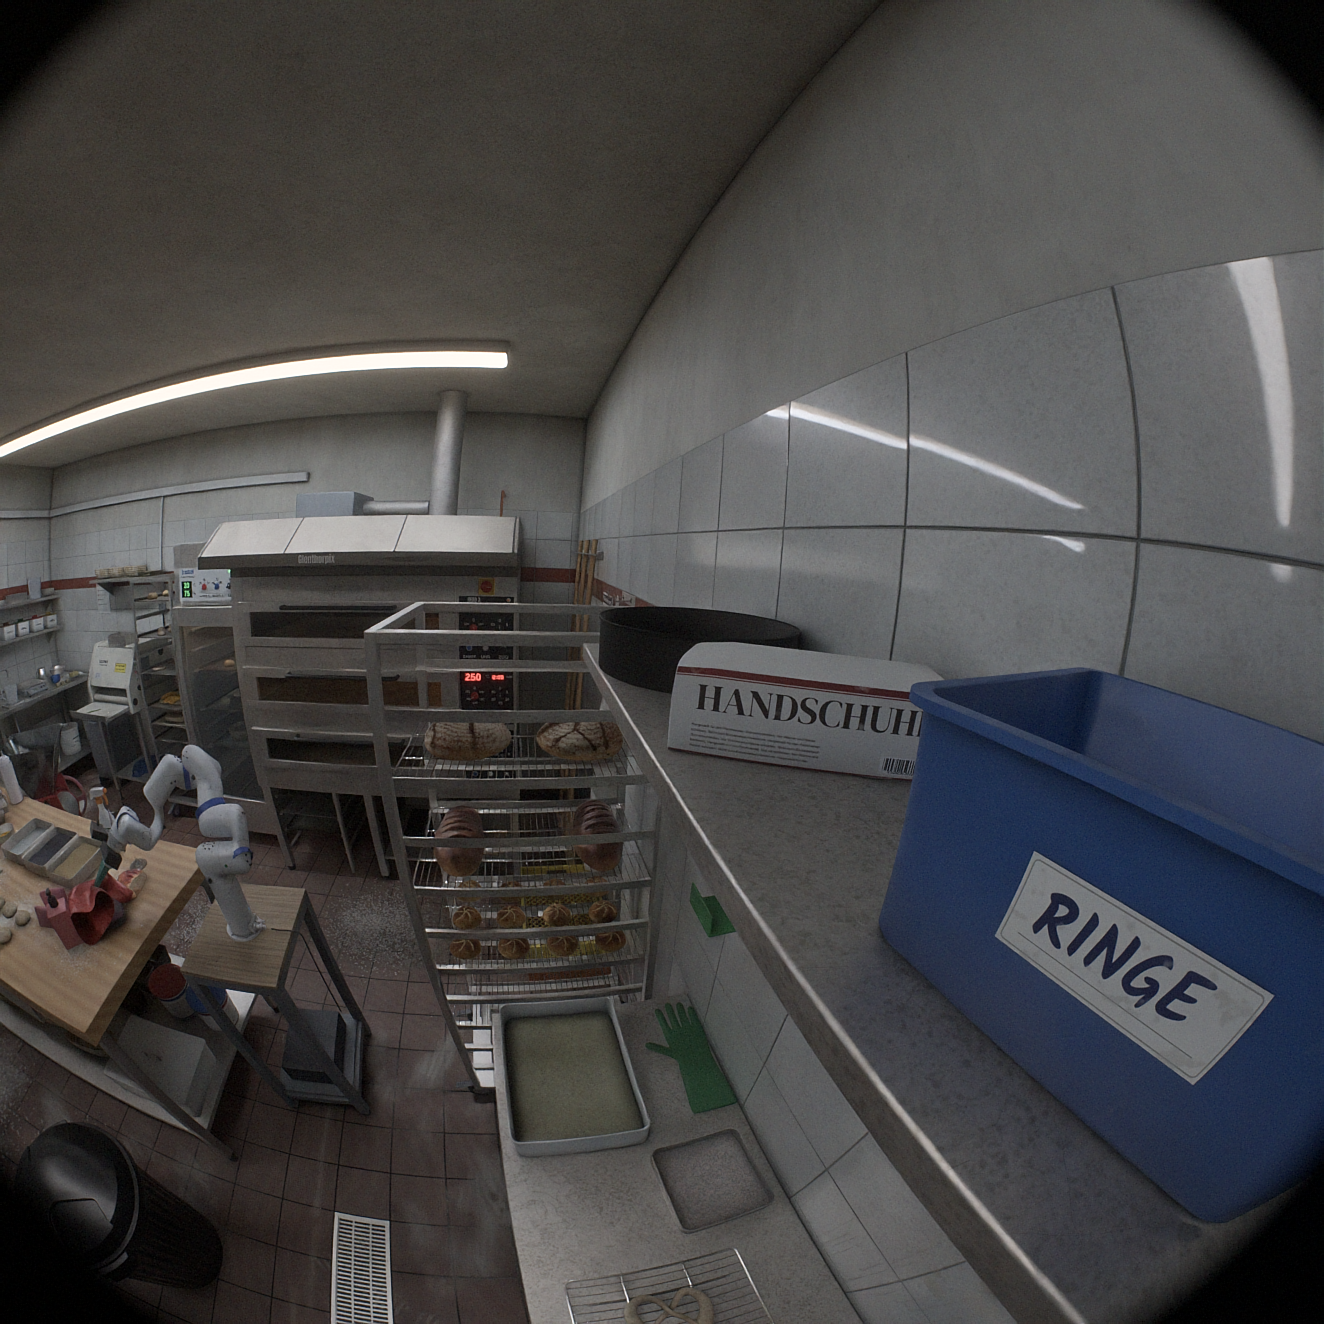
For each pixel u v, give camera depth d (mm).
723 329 853
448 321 1504
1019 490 291
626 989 1120
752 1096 607
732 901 202
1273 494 87
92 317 506
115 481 1948
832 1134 381
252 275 813
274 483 2529
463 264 1103
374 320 1379
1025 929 93
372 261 974
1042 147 144
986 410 310
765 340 689
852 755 317
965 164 231
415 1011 1442
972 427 329
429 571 2041
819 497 574
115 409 1130
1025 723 182
